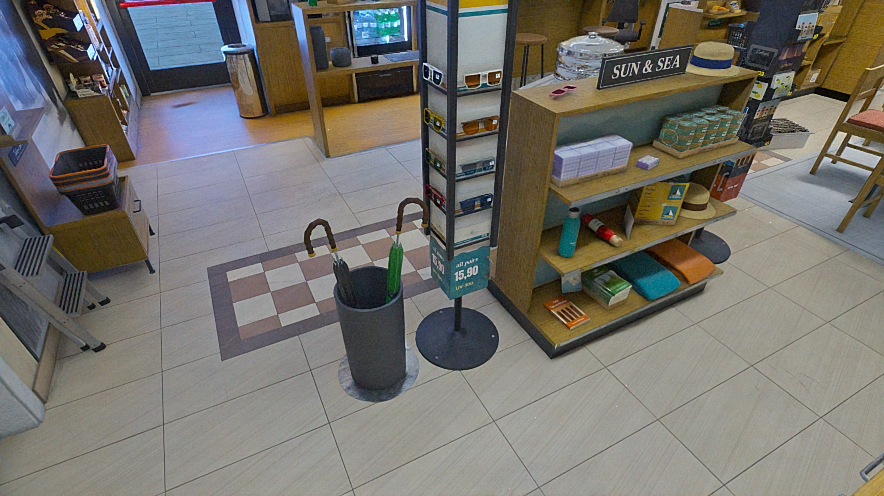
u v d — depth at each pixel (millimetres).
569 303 2224
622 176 1866
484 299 2507
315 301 2496
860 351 2206
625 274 2368
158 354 2197
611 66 1782
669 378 2079
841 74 5087
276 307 2458
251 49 4422
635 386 2044
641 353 2197
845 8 4882
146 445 1820
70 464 1757
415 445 1818
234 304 2478
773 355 2186
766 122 2375
